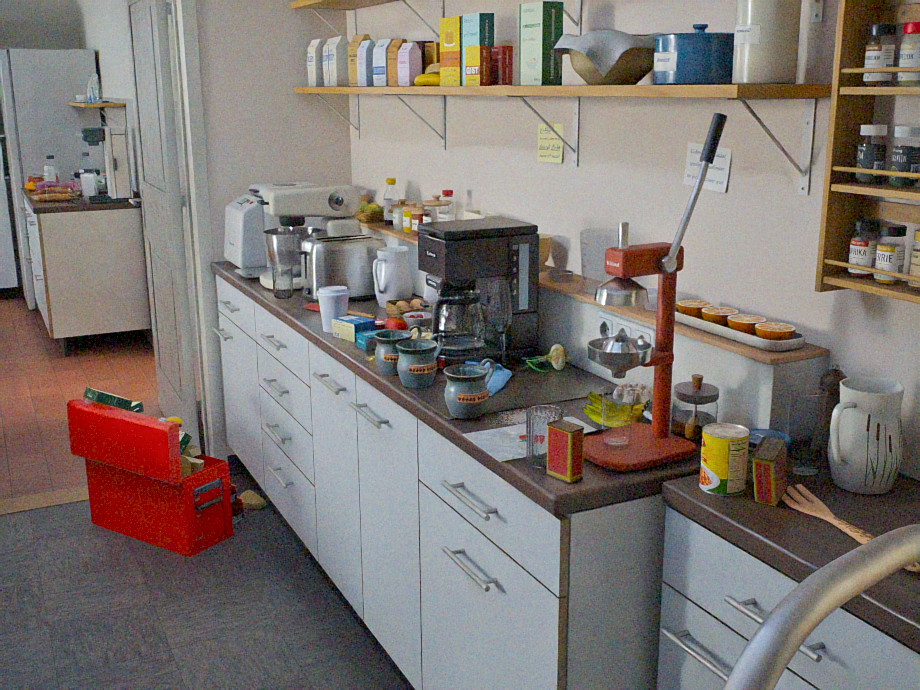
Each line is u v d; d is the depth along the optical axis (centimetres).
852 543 147.0
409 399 217.1
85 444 349.6
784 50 171.4
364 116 385.6
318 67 374.7
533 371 235.1
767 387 181.6
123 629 294.9
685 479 171.2
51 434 461.5
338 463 273.0
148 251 468.9
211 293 390.5
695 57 183.1
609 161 242.1
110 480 355.0
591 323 232.1
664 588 175.1
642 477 172.3
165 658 279.8
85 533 358.7
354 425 256.9
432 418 206.5
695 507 162.9
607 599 174.4
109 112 673.4
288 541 351.4
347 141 402.0
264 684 267.3
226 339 370.4
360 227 363.8
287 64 384.5
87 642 288.1
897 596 131.7
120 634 292.2
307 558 338.6
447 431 200.3
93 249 588.1
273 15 378.0
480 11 291.9
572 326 239.8
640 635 179.8
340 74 353.7
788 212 190.9
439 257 230.3
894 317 171.4
